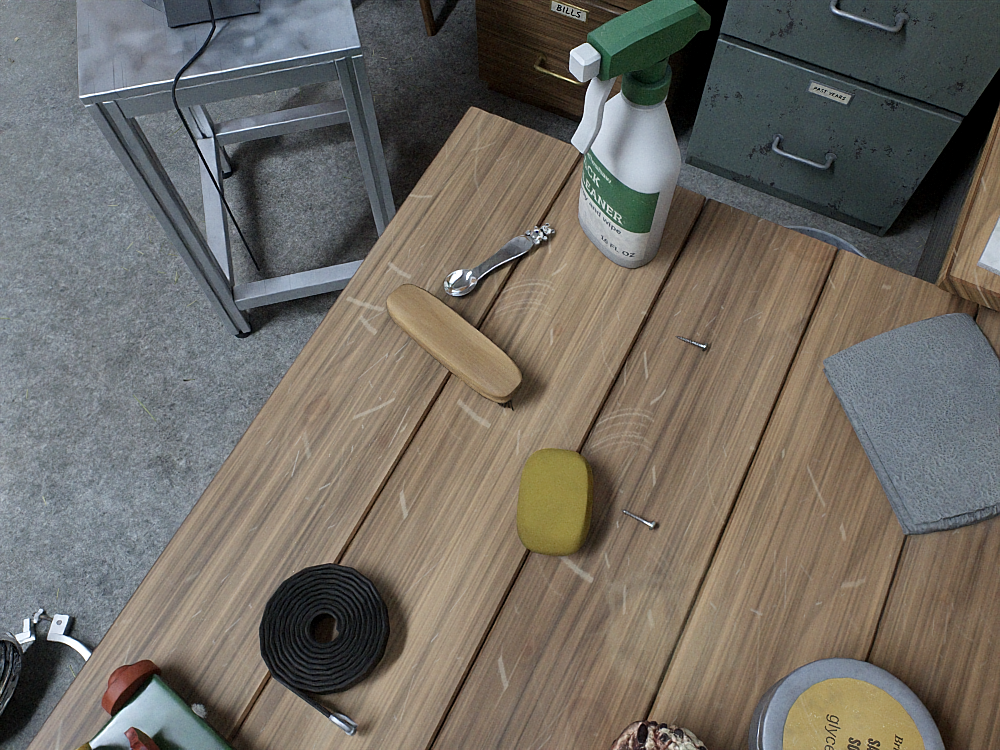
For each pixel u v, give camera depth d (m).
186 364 1.710
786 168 1.753
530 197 0.769
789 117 1.640
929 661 0.590
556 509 0.605
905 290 0.720
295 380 0.692
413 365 0.696
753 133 1.717
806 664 0.547
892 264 1.789
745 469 0.653
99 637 1.479
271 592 0.617
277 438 0.670
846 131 1.603
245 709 0.583
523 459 0.659
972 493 0.618
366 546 0.631
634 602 0.610
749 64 1.581
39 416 1.665
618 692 0.584
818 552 0.624
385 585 0.618
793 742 0.526
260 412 0.680
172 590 0.619
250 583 0.620
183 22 1.159
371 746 0.572
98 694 0.589
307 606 0.591
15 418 1.664
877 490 0.644
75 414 1.666
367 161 1.350
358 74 1.188
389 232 0.754
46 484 1.604
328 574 0.602
